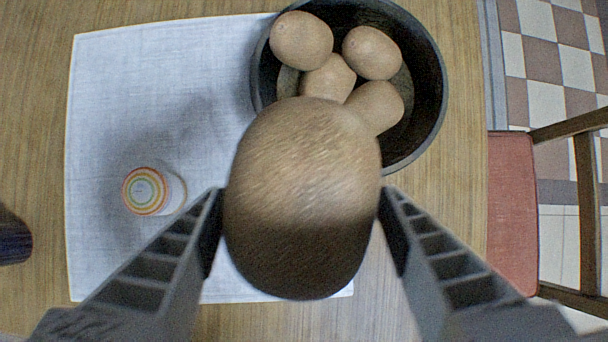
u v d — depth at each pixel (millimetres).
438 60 333
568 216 1208
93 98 402
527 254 691
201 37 416
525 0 1285
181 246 90
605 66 1283
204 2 421
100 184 394
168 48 413
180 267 78
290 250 91
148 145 401
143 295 74
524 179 703
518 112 1233
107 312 65
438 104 332
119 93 405
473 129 423
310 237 91
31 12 409
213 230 100
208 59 414
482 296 79
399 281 402
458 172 417
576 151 605
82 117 400
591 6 1309
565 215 1210
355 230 96
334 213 91
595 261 550
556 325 57
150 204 323
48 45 406
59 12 411
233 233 97
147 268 83
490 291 76
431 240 92
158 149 401
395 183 412
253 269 95
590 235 567
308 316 394
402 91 382
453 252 84
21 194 387
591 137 567
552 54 1268
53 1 412
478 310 66
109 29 411
